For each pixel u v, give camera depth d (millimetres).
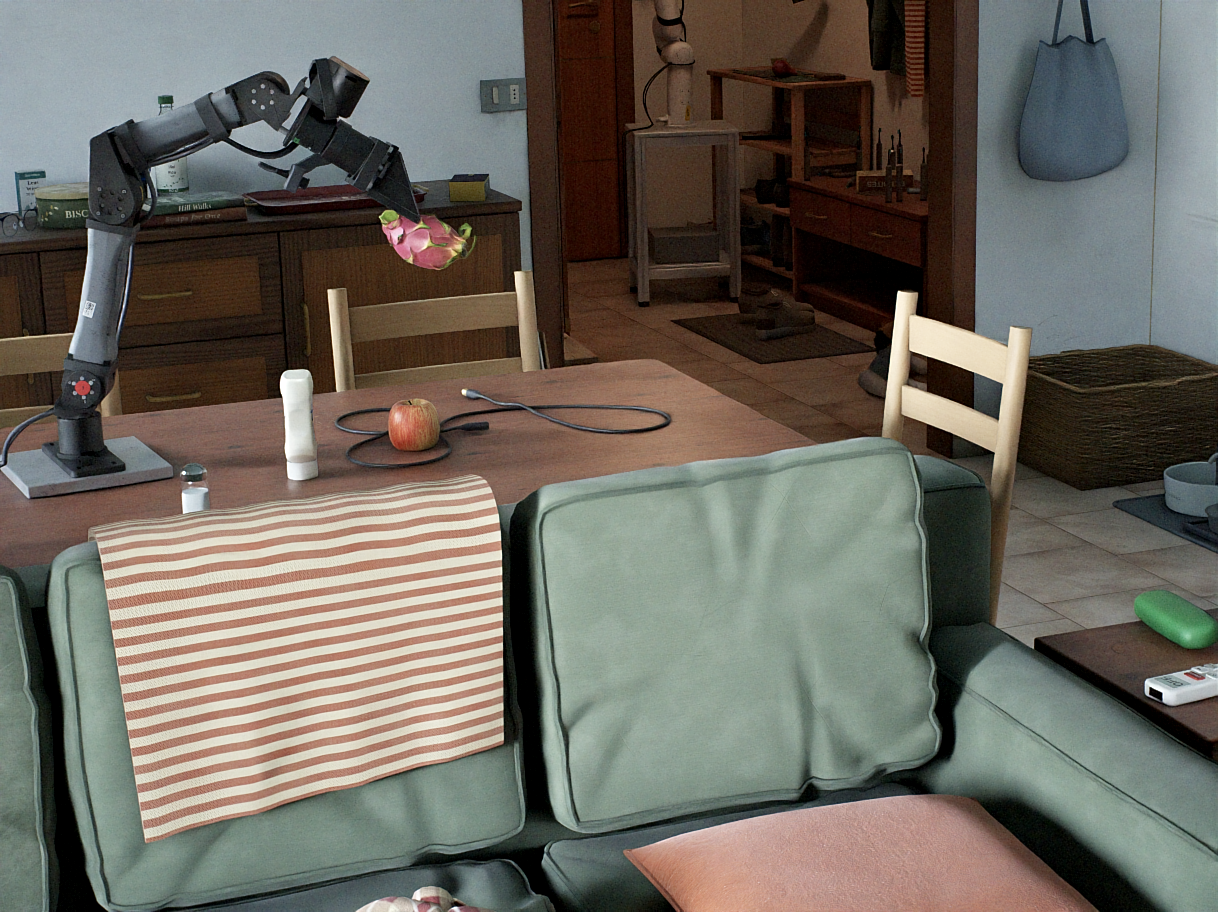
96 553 2288
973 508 2769
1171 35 5759
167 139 2935
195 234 4587
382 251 4738
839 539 2552
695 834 2361
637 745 2493
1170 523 5223
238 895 2363
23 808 2264
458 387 3529
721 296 8265
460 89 5183
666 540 2481
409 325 3761
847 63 8246
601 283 8614
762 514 2525
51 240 4488
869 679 2568
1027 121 5640
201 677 2295
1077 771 2413
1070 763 2424
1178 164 5796
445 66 5157
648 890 2437
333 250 4701
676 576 2487
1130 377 5951
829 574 2546
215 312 4644
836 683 2553
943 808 2367
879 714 2575
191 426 3326
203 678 2296
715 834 2338
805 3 8532
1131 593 4744
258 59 5003
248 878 2355
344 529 2343
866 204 7344
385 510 2367
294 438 2974
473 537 2385
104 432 3306
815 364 7066
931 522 2749
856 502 2556
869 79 8048
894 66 7774
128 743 2286
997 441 3244
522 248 5327
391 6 5080
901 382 3530
